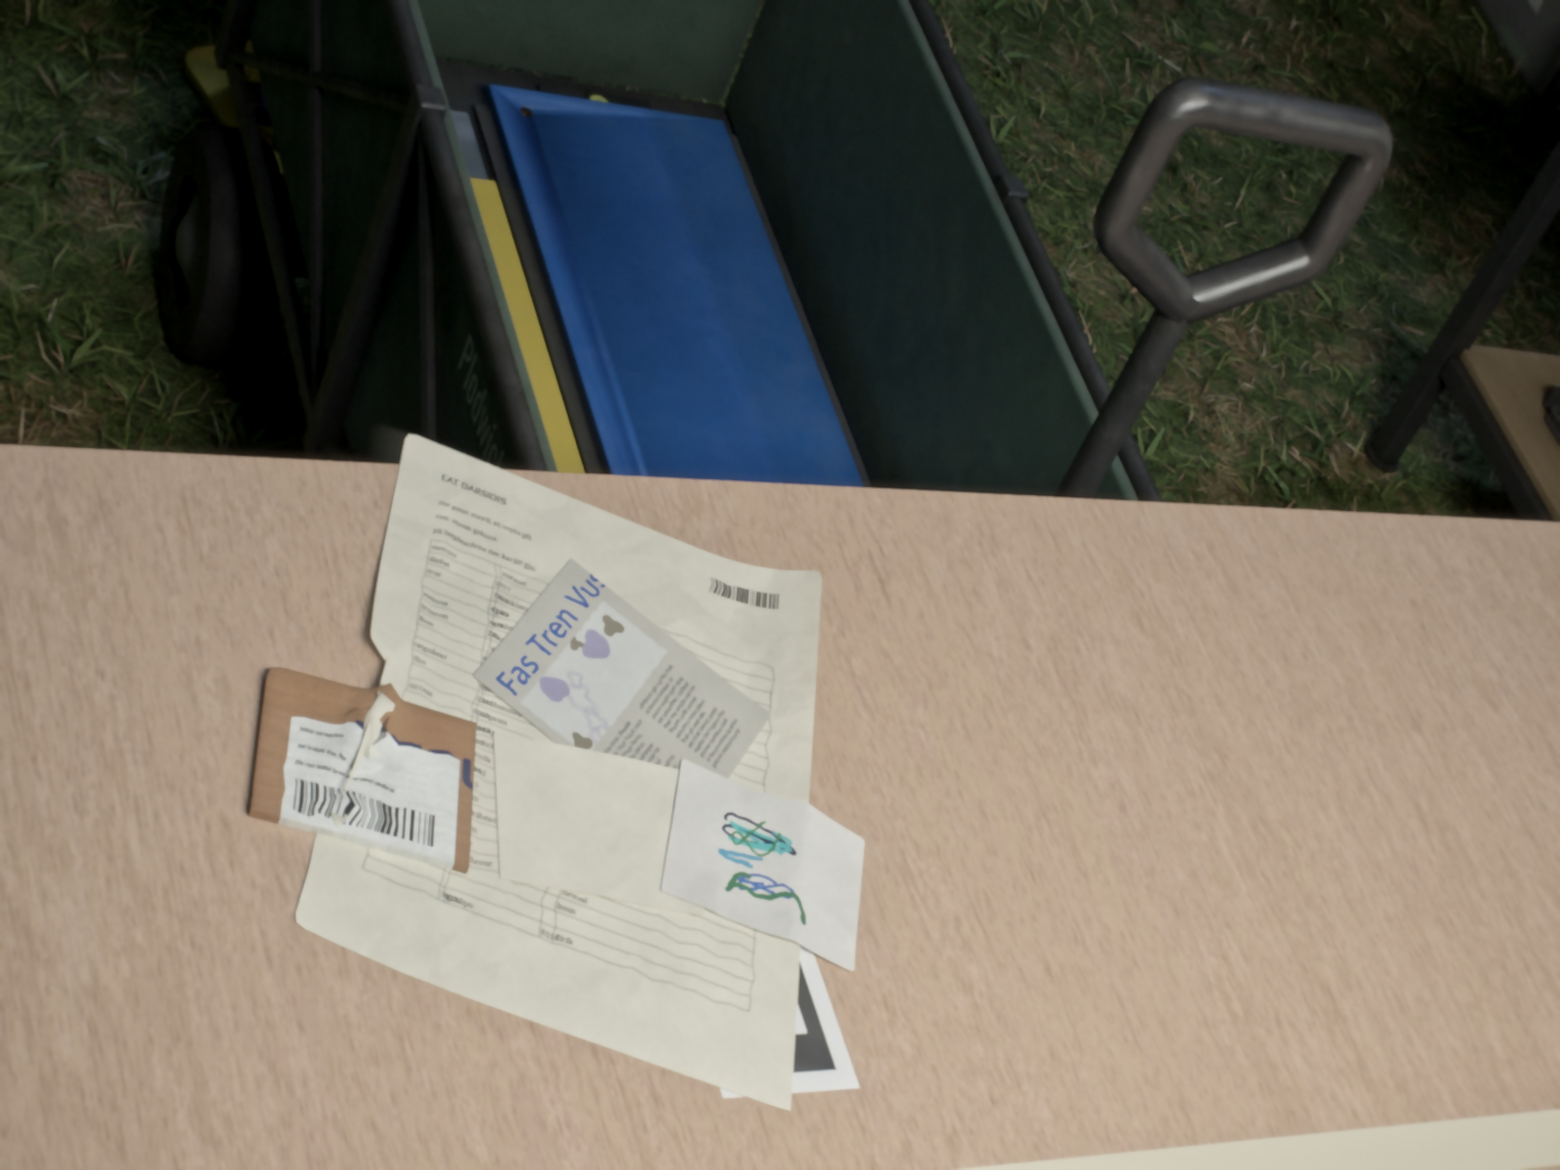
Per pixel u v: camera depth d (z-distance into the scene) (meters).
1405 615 1.492
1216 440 3.022
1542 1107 1.277
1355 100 3.745
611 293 2.258
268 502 1.172
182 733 1.070
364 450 2.002
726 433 2.205
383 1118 0.995
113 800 1.035
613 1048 1.061
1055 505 1.417
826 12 2.381
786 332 2.329
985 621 1.331
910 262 2.236
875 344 2.283
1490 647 1.508
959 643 1.311
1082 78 3.452
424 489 1.218
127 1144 0.943
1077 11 3.562
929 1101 1.115
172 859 1.029
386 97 1.942
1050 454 2.040
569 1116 1.032
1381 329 3.343
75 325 2.384
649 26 2.466
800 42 2.423
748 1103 1.073
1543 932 1.363
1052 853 1.244
